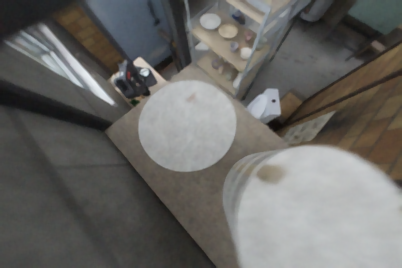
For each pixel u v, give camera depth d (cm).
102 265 12.0
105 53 141.2
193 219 26.1
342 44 205.1
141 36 128.1
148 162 29.0
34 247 9.7
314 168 14.6
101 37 129.0
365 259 12.4
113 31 109.3
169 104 29.4
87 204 15.3
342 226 13.1
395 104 46.5
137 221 19.1
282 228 13.1
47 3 13.3
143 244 16.9
